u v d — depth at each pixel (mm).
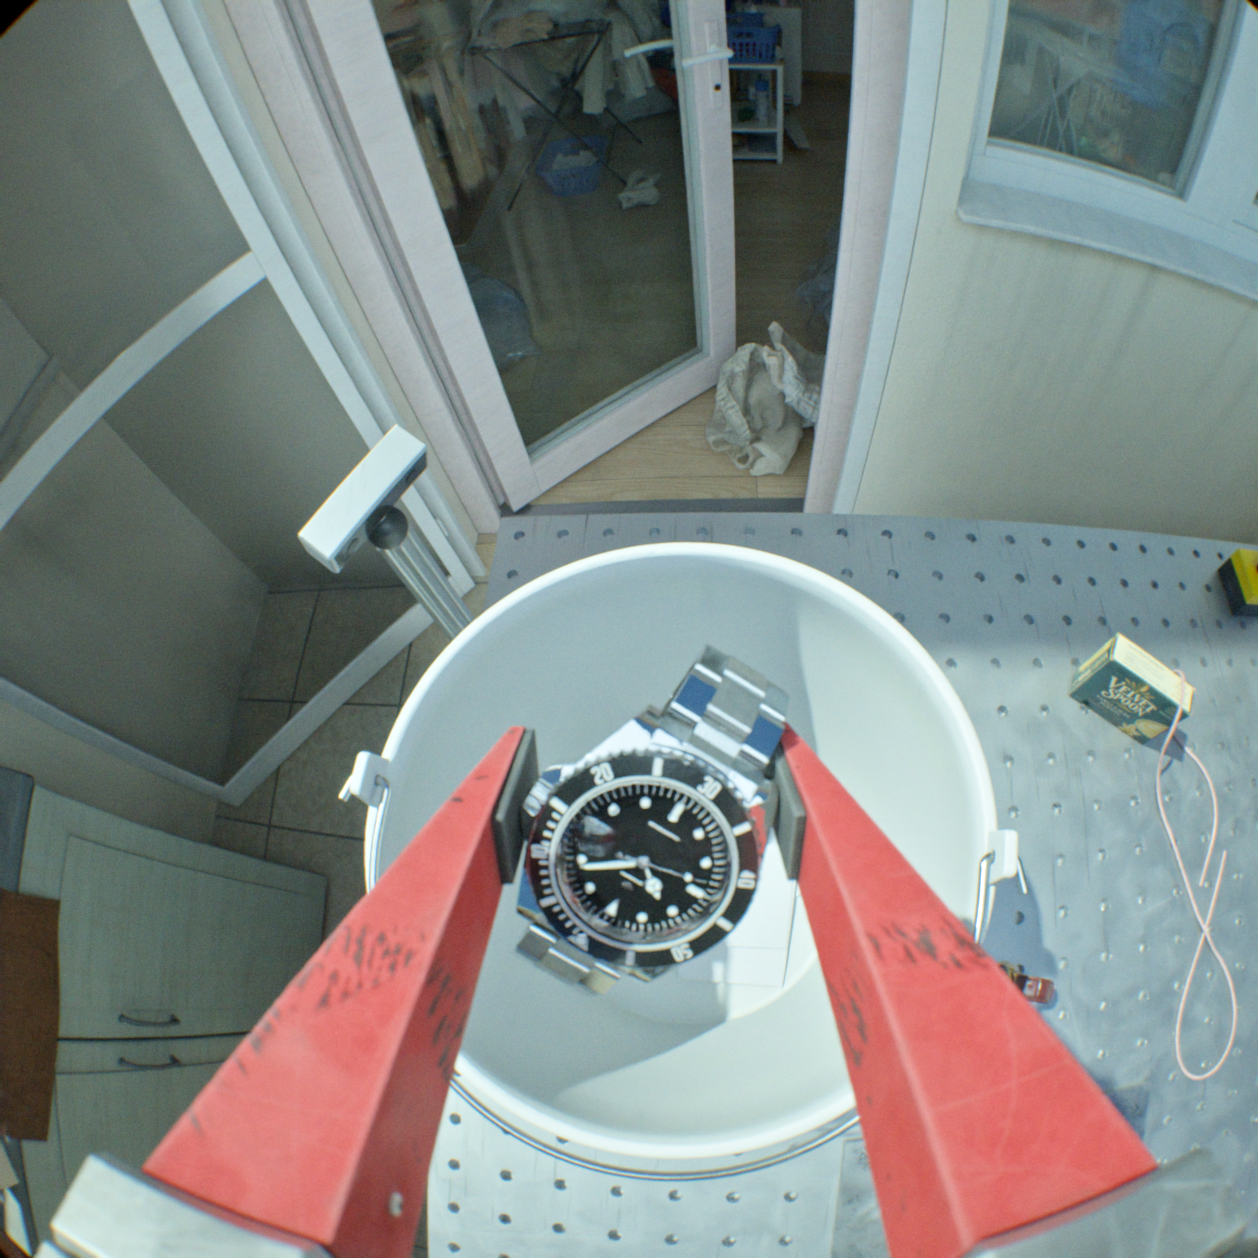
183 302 648
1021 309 791
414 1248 925
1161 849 485
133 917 697
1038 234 639
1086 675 533
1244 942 419
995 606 618
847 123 2762
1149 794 510
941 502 1257
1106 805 515
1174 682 470
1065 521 1261
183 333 678
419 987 60
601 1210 414
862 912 71
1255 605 543
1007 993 55
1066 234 627
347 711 1504
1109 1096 383
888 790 398
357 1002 57
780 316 1953
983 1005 54
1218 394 822
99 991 589
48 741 894
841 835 88
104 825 676
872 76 593
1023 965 467
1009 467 1129
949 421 1041
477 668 358
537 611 359
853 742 426
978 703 577
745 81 2798
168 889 786
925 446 1110
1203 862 468
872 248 867
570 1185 427
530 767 121
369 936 68
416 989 60
